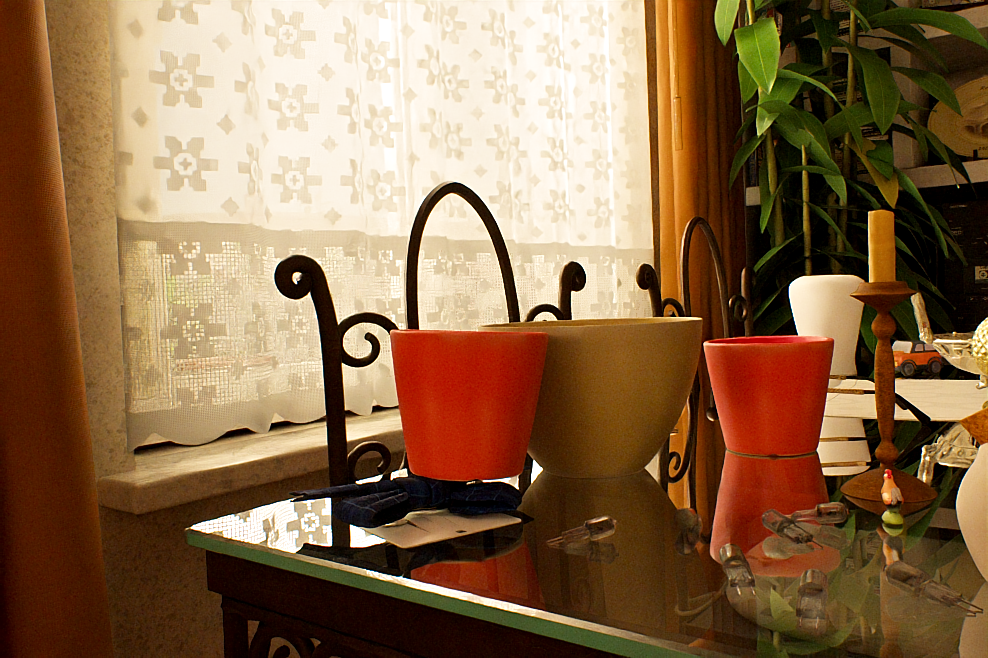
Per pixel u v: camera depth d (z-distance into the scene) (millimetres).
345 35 1020
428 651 426
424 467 535
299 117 1000
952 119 1834
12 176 632
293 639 503
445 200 1176
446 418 521
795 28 1712
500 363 519
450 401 518
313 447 955
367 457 1019
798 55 1802
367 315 716
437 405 521
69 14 806
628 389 595
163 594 877
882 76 1430
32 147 645
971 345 872
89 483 692
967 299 1776
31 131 644
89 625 681
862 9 1552
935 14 1465
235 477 868
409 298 761
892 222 549
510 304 883
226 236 882
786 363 676
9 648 653
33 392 644
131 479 805
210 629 921
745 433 702
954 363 1009
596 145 1512
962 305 1784
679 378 617
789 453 692
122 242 815
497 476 533
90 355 818
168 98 854
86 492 686
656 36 1649
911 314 1521
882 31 1844
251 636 964
